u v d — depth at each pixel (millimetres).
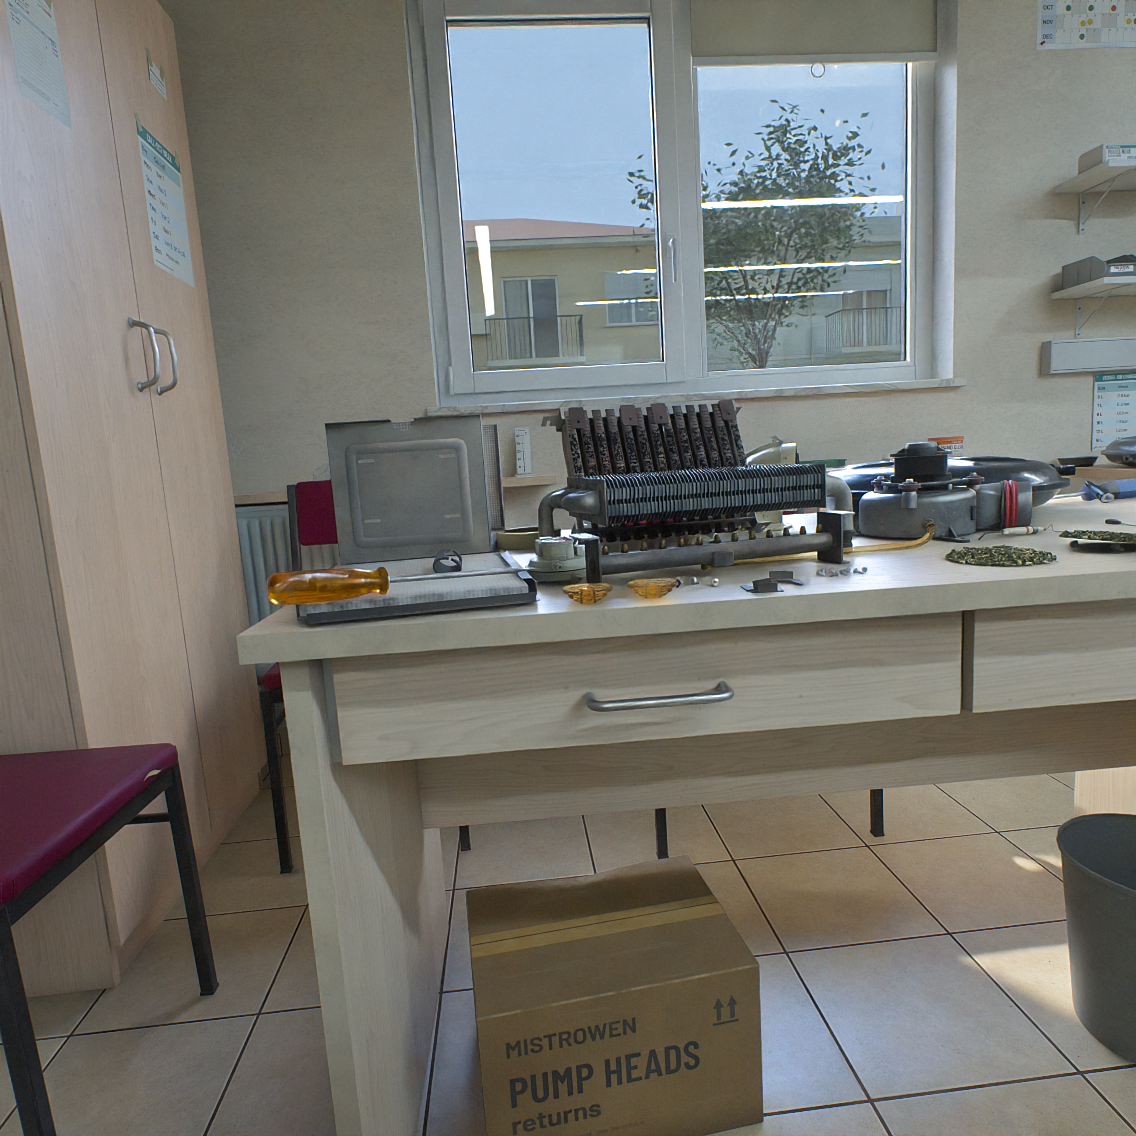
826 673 700
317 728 660
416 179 2121
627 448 1042
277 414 2179
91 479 1298
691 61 2250
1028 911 1346
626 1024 901
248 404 2168
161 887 1437
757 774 1203
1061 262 2318
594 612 625
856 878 1480
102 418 1348
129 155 1524
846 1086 1006
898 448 2356
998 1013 1115
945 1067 1026
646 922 1020
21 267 1147
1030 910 1349
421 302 2170
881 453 2354
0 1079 1107
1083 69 2240
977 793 1797
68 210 1287
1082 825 1143
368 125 2091
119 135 1488
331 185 2104
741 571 770
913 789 1838
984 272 2301
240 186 2084
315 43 2050
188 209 1805
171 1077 1091
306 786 660
